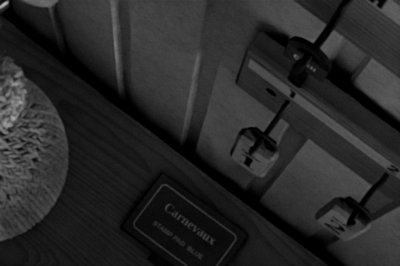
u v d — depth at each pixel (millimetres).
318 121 543
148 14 673
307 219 875
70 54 999
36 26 963
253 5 530
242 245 918
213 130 827
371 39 406
